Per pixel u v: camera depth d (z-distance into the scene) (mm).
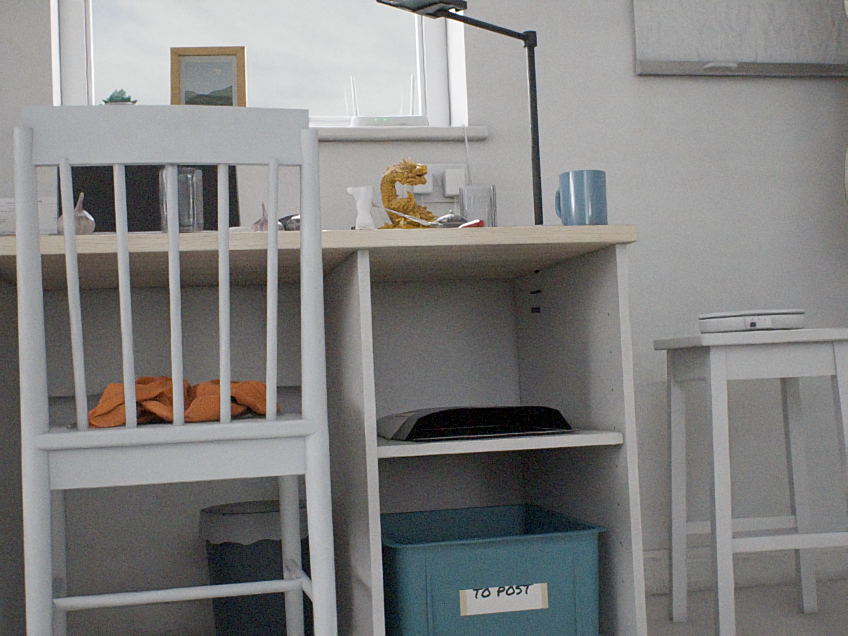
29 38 2422
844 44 2774
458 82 2674
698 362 2180
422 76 2765
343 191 2535
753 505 2682
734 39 2717
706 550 2643
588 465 2111
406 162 2295
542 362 2360
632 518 1919
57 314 2327
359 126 2519
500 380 2523
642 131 2682
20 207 1508
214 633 2410
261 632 2168
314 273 1602
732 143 2726
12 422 2109
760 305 2715
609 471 2007
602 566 2057
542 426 2174
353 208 2537
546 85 2642
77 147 1518
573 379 2176
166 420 1789
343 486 2118
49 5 2434
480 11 2621
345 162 2540
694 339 2118
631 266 2657
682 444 2326
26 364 1521
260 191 2499
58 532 1902
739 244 2714
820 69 2744
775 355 2115
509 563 1937
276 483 2469
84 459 1548
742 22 2724
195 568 2425
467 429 2266
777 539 2085
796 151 2757
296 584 1777
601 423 2037
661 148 2689
